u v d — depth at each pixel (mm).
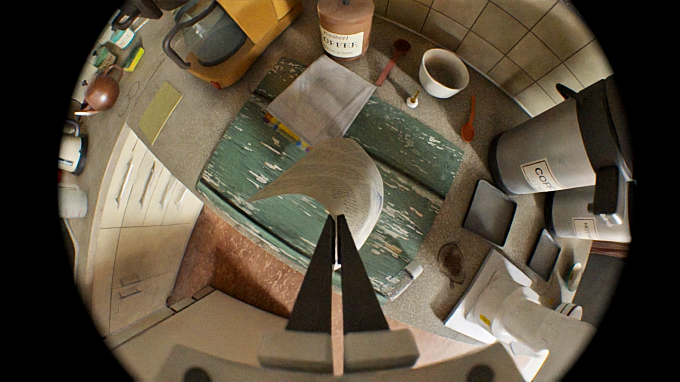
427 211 393
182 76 424
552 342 150
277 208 390
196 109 413
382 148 404
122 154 472
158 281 921
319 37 434
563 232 334
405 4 366
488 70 409
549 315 191
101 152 400
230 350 698
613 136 108
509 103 426
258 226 386
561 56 220
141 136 406
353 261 91
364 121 409
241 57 378
